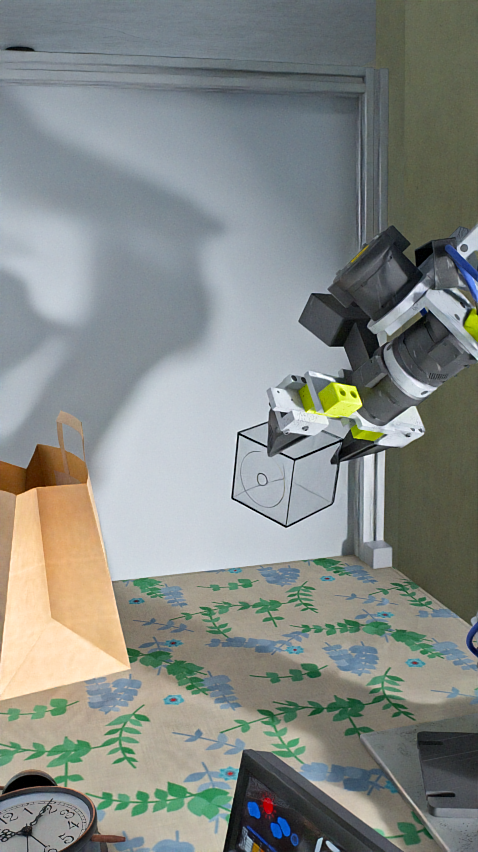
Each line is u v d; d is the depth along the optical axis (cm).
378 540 141.1
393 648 108.2
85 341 126.3
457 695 95.6
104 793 78.4
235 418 134.8
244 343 133.0
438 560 164.9
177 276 128.2
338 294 68.8
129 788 79.1
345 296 68.8
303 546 142.1
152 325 128.6
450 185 151.4
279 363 135.2
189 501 135.3
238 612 120.9
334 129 130.7
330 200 132.6
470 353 66.7
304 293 134.2
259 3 305.1
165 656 107.2
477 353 66.3
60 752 85.4
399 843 70.5
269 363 134.7
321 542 142.9
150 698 96.4
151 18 320.6
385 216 131.3
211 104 124.9
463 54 147.6
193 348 130.9
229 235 129.2
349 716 91.6
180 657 106.8
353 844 53.1
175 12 313.8
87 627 102.6
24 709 94.1
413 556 163.0
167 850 70.2
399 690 97.1
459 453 161.9
